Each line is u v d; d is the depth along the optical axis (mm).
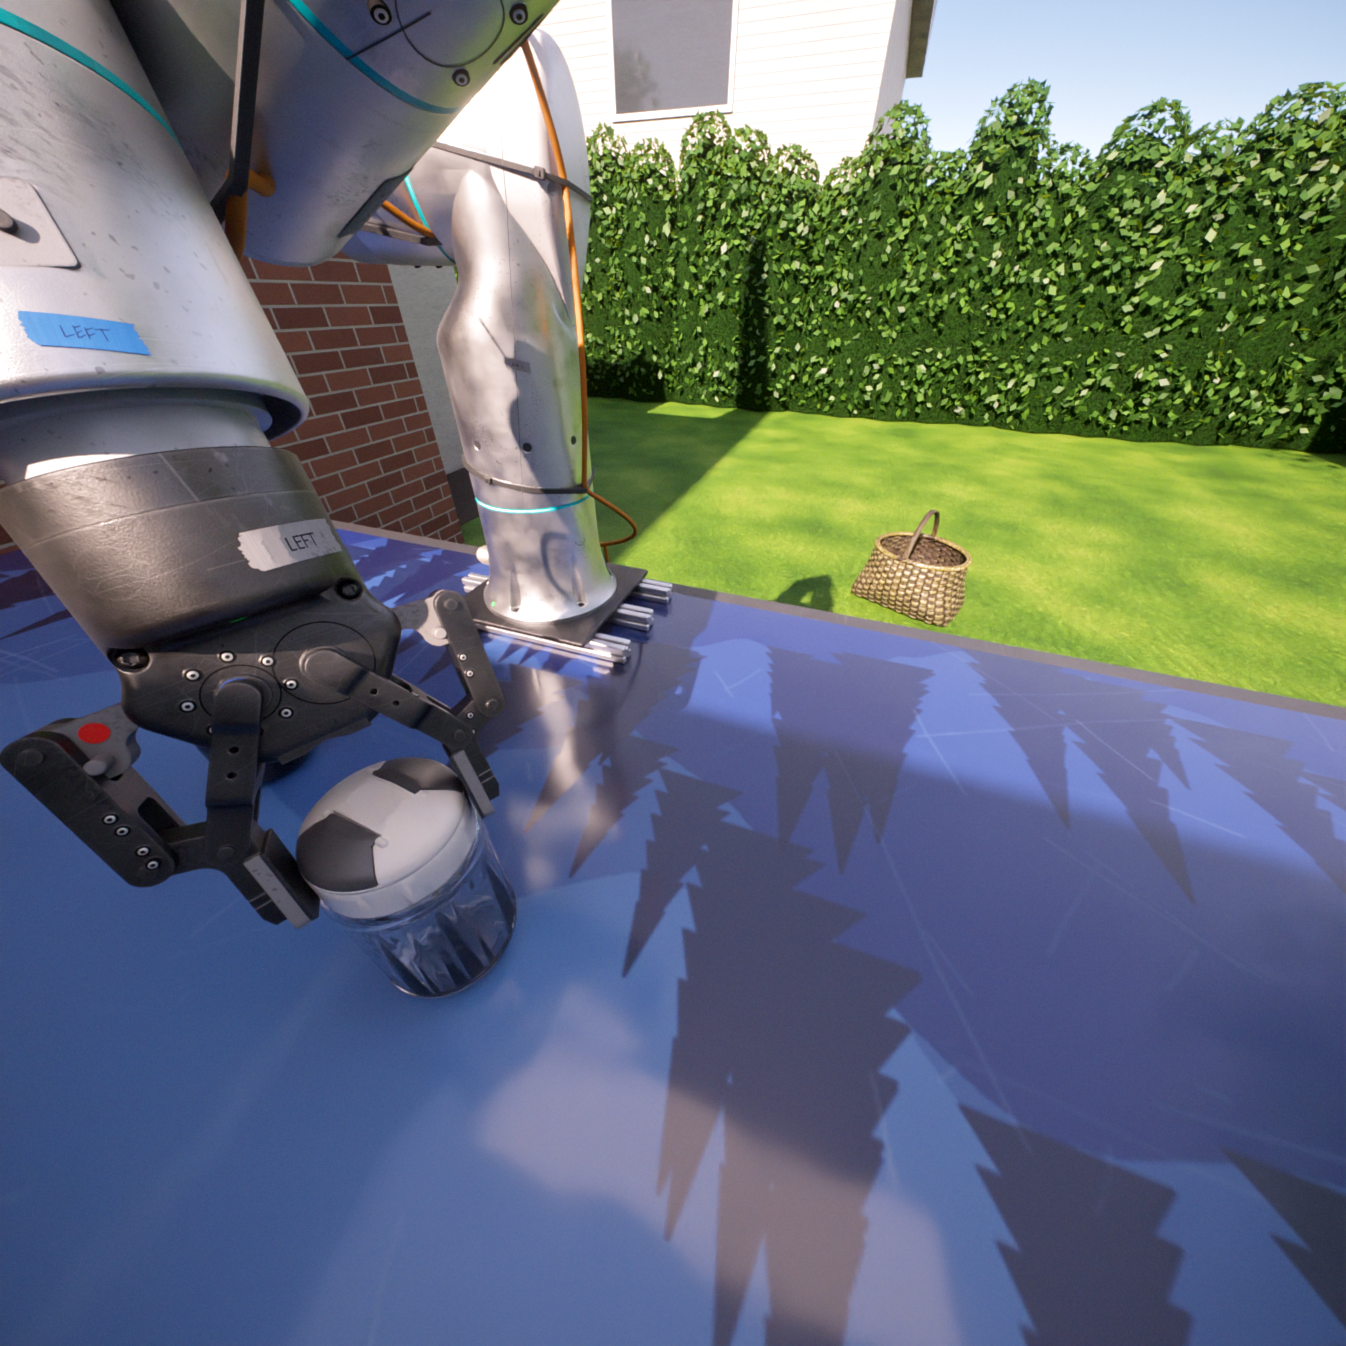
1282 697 484
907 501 3321
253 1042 250
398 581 646
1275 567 2567
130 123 121
